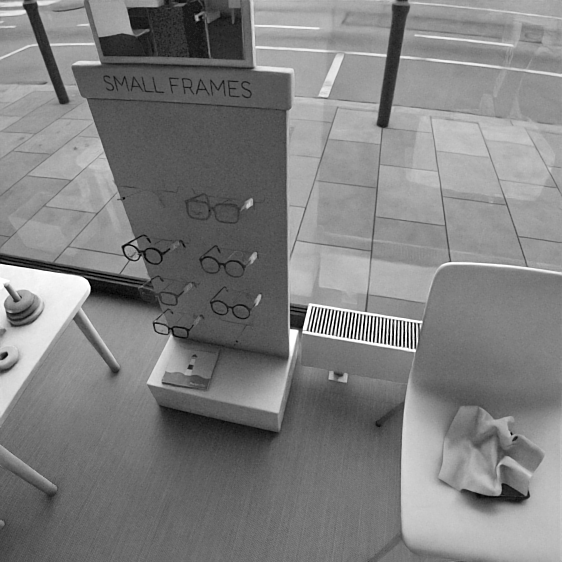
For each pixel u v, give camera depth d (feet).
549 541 2.207
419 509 2.374
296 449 4.091
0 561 3.218
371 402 4.479
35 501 3.632
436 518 2.336
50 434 4.149
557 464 2.546
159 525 3.536
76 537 3.421
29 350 3.206
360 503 3.696
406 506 2.388
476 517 2.335
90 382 4.638
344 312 4.224
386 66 8.776
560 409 2.792
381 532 3.504
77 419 4.290
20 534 3.402
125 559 3.312
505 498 2.392
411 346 4.110
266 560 3.342
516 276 2.466
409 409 2.861
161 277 3.568
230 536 3.484
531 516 2.319
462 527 2.297
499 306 2.604
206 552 3.381
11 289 3.282
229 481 3.849
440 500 2.413
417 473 2.537
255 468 3.946
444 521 2.324
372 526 3.544
